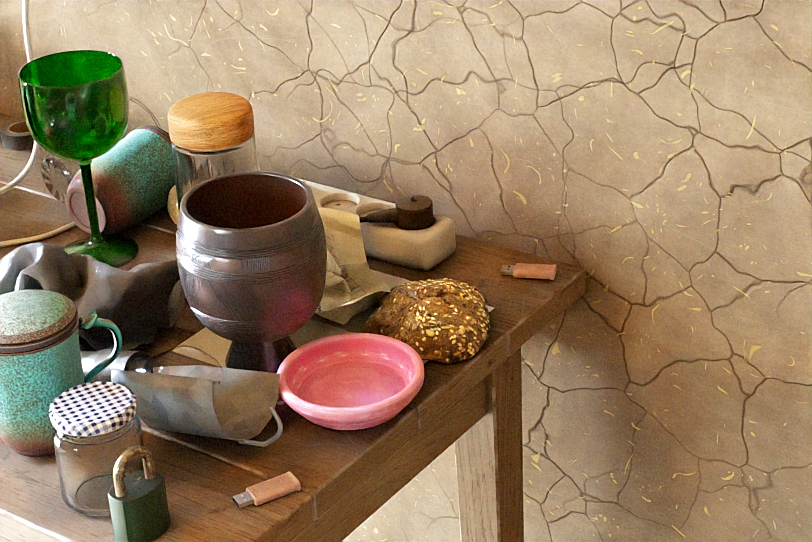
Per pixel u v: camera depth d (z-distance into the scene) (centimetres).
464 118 164.6
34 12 195.1
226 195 145.1
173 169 172.2
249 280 136.4
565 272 159.8
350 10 167.3
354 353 144.9
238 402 139.1
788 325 152.7
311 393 140.9
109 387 128.7
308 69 173.9
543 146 160.4
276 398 137.4
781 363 154.9
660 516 171.6
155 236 170.8
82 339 152.7
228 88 181.8
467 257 163.5
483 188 166.9
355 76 170.5
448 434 158.0
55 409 126.2
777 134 145.0
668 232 156.1
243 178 144.6
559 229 163.5
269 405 137.4
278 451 135.0
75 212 169.4
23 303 132.5
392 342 143.5
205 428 132.5
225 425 137.7
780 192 147.3
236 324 138.9
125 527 123.5
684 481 167.7
